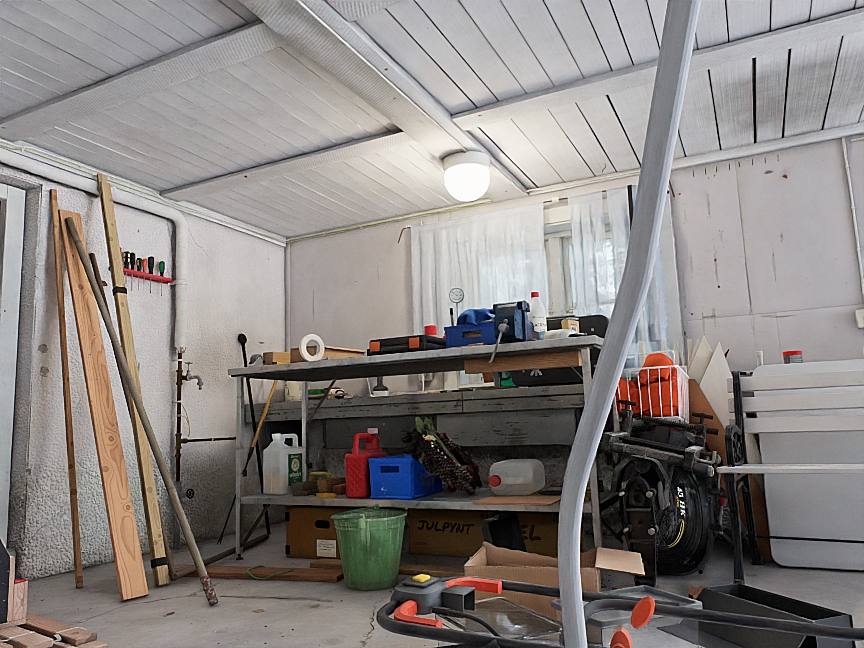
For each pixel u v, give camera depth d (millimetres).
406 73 2473
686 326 3330
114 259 3035
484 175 3143
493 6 2099
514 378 3343
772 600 1859
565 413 3166
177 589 2536
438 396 3469
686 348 3318
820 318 3069
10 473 2874
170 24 2131
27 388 2890
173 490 2444
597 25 2221
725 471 2289
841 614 1659
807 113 2941
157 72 2368
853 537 2452
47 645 1706
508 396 3295
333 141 3043
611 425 3445
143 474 2713
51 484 2920
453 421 3426
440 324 3959
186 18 2104
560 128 2999
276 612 2166
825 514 2512
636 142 3180
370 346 2924
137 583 2424
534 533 2825
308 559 3027
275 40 2202
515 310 2569
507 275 3688
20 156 2858
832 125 3071
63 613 2248
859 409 2564
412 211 4089
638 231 559
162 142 2992
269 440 4012
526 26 2212
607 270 3481
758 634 1679
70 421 2782
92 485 3102
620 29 2261
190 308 3746
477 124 2873
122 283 3015
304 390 3641
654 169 535
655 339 3306
